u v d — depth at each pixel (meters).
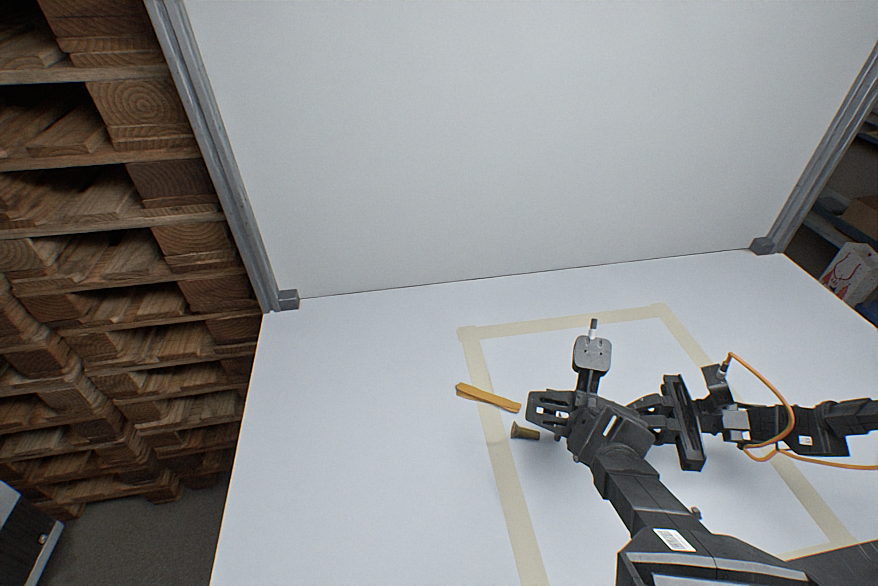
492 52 0.775
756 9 0.810
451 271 1.082
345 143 0.831
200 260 1.005
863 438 0.784
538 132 0.888
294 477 0.723
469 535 0.658
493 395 0.833
